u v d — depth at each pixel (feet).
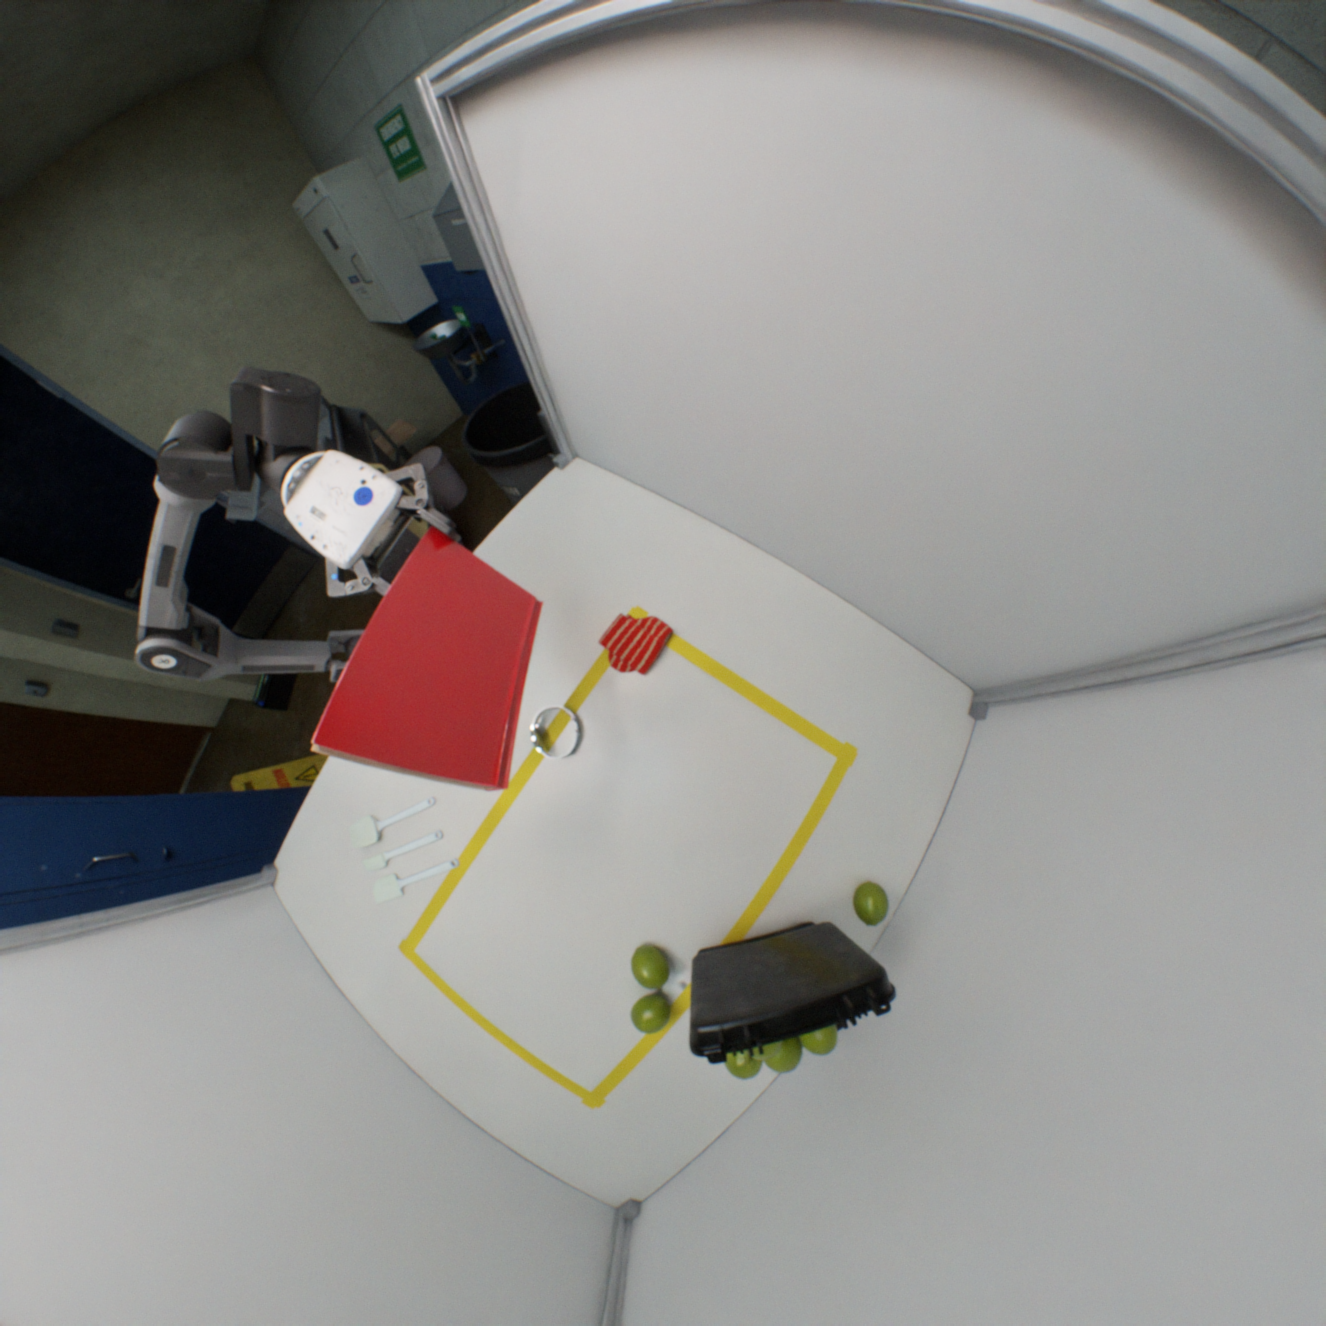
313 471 0.629
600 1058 1.128
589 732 1.733
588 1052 1.140
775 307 0.794
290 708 4.715
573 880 1.482
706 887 1.466
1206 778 0.387
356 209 1.798
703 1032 0.660
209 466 0.419
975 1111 0.380
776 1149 0.693
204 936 0.709
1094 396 0.426
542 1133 0.907
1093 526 0.643
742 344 0.975
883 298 0.602
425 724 0.653
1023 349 0.478
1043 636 1.080
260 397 0.438
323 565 5.813
